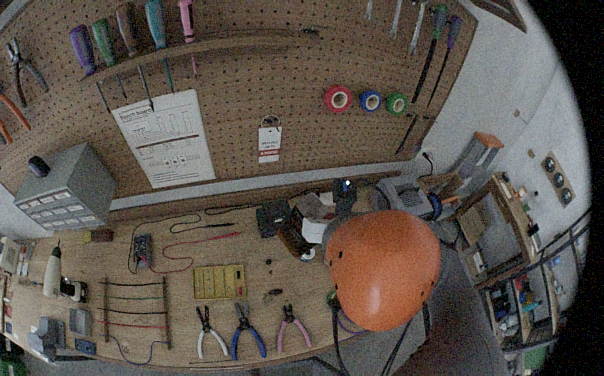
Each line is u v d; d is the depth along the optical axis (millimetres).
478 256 1354
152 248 656
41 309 459
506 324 646
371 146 613
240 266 632
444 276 153
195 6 225
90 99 300
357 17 266
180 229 705
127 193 582
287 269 631
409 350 1001
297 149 576
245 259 650
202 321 521
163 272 606
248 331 515
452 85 391
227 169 598
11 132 230
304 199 470
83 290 502
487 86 386
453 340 74
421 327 1098
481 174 798
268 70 364
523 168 767
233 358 448
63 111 287
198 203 713
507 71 280
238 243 682
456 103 485
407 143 625
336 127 525
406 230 147
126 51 253
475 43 250
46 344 278
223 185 688
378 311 129
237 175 624
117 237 670
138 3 185
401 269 125
